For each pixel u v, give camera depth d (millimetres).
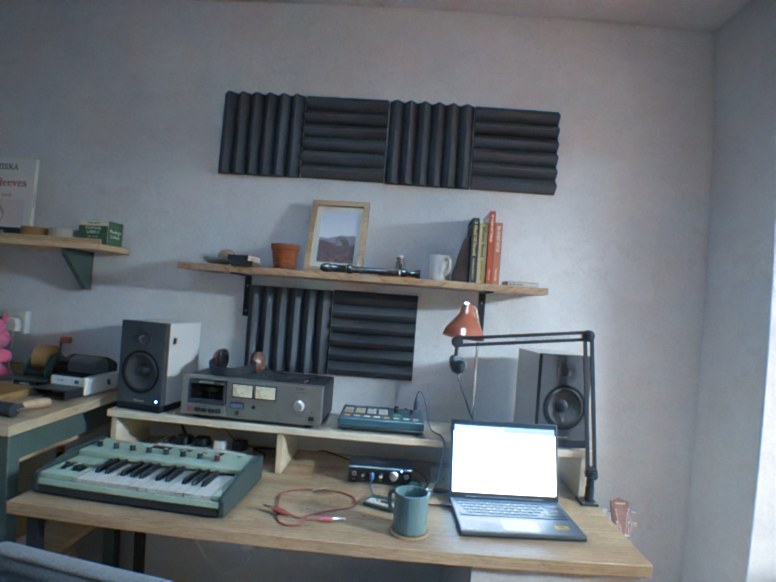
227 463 1369
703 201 1790
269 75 1859
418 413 1651
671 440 1777
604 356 1792
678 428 1777
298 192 1845
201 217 1857
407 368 1797
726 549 1530
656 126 1802
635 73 1808
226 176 1857
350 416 1537
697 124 1796
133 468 1299
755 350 1489
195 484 1244
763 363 1448
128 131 1875
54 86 1890
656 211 1795
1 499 1236
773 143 1462
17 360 1873
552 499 1407
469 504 1350
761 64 1530
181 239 1858
